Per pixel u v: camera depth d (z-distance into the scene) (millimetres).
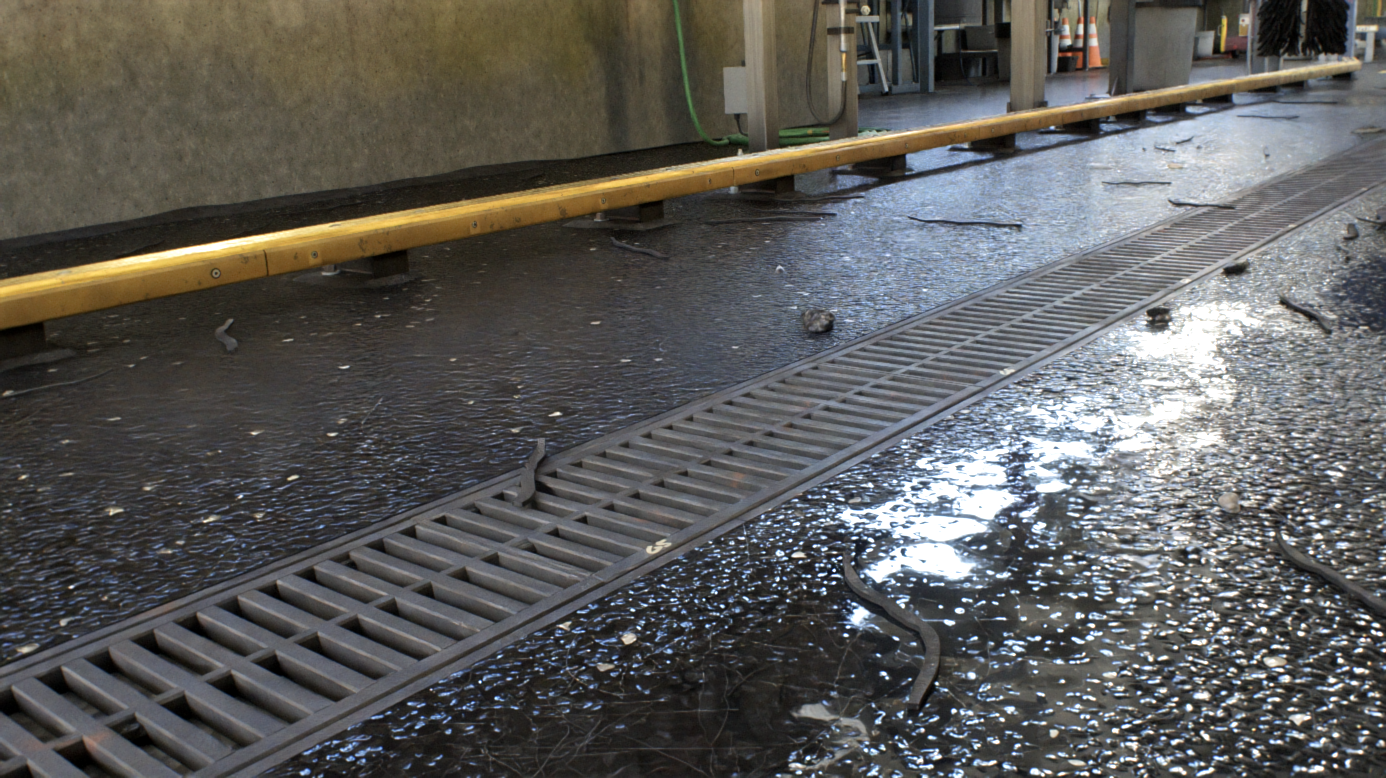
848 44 4119
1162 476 1072
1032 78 4834
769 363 1516
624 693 759
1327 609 814
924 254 2202
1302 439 1145
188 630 873
